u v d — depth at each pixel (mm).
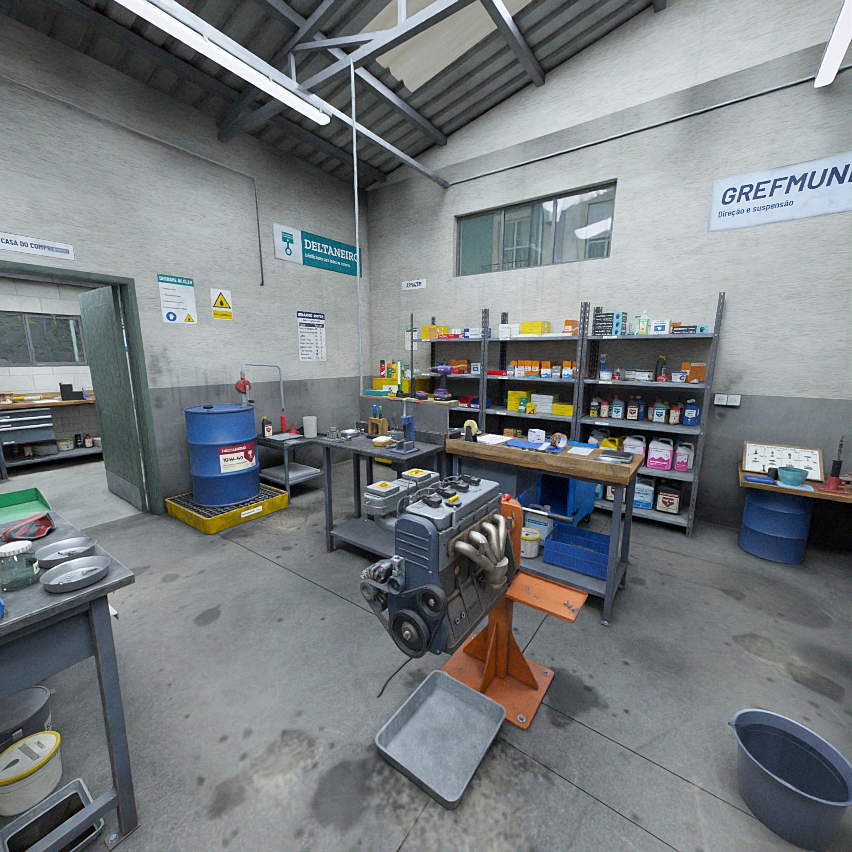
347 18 3148
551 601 1706
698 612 2427
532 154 4134
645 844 1297
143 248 3460
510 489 2602
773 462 3155
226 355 4131
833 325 3065
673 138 3454
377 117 4209
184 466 3922
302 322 4830
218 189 3899
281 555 3050
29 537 1403
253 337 4347
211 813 1371
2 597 1098
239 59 2666
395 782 1463
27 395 5281
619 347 3922
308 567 2883
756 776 1355
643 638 2200
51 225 2996
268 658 2037
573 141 3898
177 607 2439
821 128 2964
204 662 2013
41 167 2927
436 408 2820
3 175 2788
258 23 3105
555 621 2325
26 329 5273
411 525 1230
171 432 3793
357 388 5705
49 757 1418
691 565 2959
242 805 1393
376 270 5557
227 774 1492
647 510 3668
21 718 1507
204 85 3429
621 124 3654
